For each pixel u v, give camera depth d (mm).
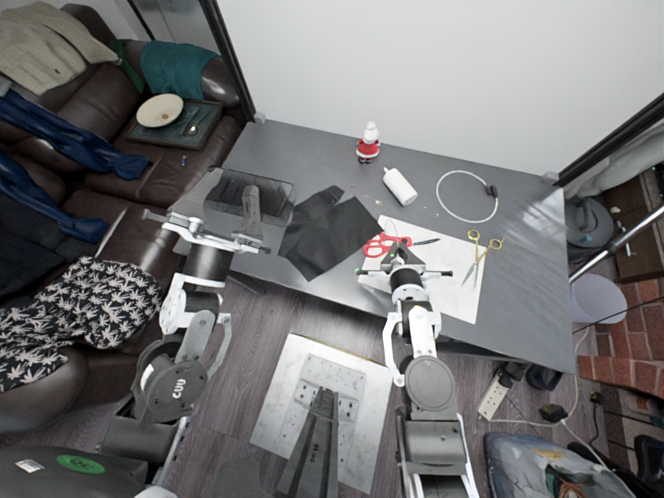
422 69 581
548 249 656
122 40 1219
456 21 485
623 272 1271
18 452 147
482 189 735
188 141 1137
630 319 1091
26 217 931
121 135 1233
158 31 1479
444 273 455
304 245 660
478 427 1096
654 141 868
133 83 1228
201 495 1034
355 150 809
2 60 877
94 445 1113
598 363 1087
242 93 768
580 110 560
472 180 749
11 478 128
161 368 285
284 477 249
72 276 925
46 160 1005
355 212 714
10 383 683
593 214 1091
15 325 780
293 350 811
